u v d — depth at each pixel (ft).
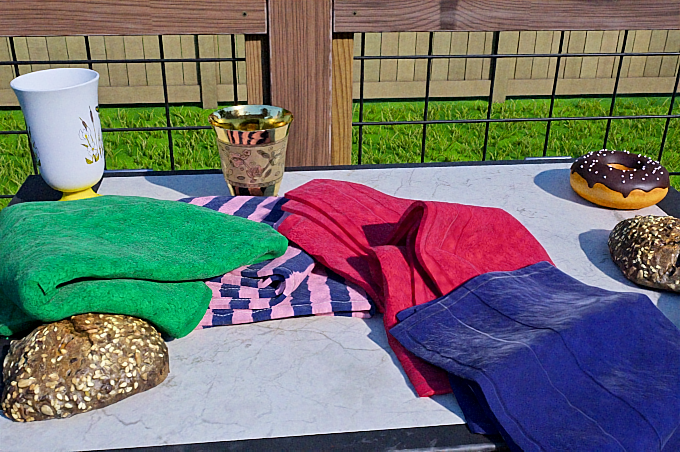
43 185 2.628
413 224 1.888
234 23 3.176
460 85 19.093
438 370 1.630
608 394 1.487
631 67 19.510
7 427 1.485
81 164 2.265
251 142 2.226
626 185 2.425
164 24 3.143
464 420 1.525
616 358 1.574
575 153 15.924
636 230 2.105
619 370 1.547
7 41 17.301
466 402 1.546
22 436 1.463
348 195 2.125
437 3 3.242
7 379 1.592
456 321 1.737
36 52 17.500
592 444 1.396
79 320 1.587
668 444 1.475
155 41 17.709
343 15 3.217
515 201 2.550
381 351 1.741
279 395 1.589
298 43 3.243
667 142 16.179
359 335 1.800
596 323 1.614
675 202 2.570
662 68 19.631
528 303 1.738
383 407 1.559
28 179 2.677
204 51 17.820
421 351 1.655
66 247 1.632
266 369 1.672
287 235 1.958
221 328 1.819
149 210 1.927
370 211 2.082
